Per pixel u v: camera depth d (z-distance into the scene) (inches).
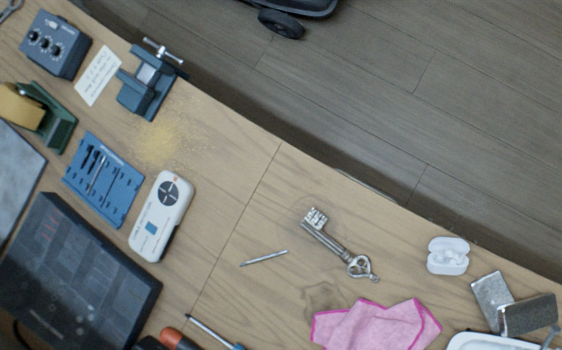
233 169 27.07
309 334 24.60
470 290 25.34
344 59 63.81
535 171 59.99
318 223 25.74
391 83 63.00
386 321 24.07
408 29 64.94
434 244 25.88
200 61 63.71
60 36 27.19
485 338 23.35
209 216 26.32
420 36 64.68
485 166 60.19
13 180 26.04
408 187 59.50
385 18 65.34
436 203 58.98
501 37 64.71
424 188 59.47
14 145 26.69
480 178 59.79
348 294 25.27
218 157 27.25
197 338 24.29
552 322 23.80
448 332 24.68
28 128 24.99
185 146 27.39
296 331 24.63
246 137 27.58
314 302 25.12
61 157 27.02
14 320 23.84
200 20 65.33
